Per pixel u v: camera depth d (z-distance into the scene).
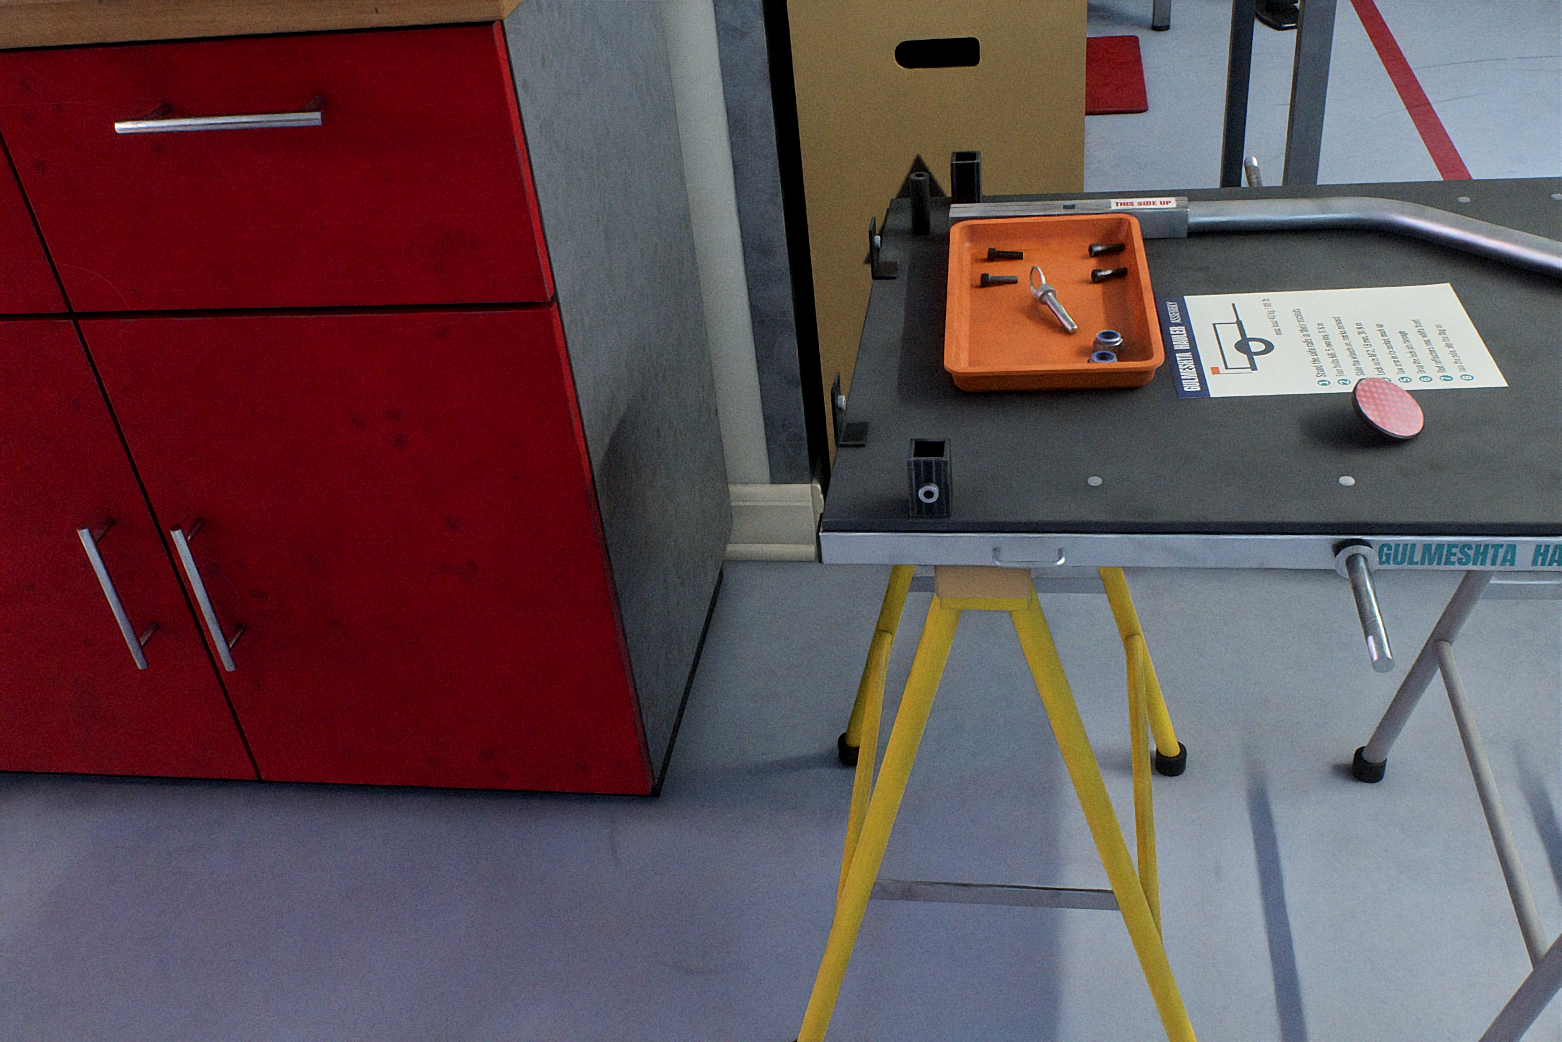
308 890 1.594
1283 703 1.680
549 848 1.609
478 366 1.281
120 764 1.649
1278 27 3.493
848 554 0.955
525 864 1.594
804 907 1.509
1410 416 0.957
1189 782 1.596
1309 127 1.523
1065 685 1.049
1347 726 1.641
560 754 1.538
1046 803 1.592
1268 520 0.899
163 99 1.180
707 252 1.775
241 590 1.472
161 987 1.507
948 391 1.058
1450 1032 1.323
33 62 1.178
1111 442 0.984
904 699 1.079
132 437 1.381
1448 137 2.900
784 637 1.860
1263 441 0.968
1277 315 1.099
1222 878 1.487
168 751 1.625
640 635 1.507
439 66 1.131
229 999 1.486
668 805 1.644
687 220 1.692
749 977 1.446
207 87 1.169
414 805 1.683
